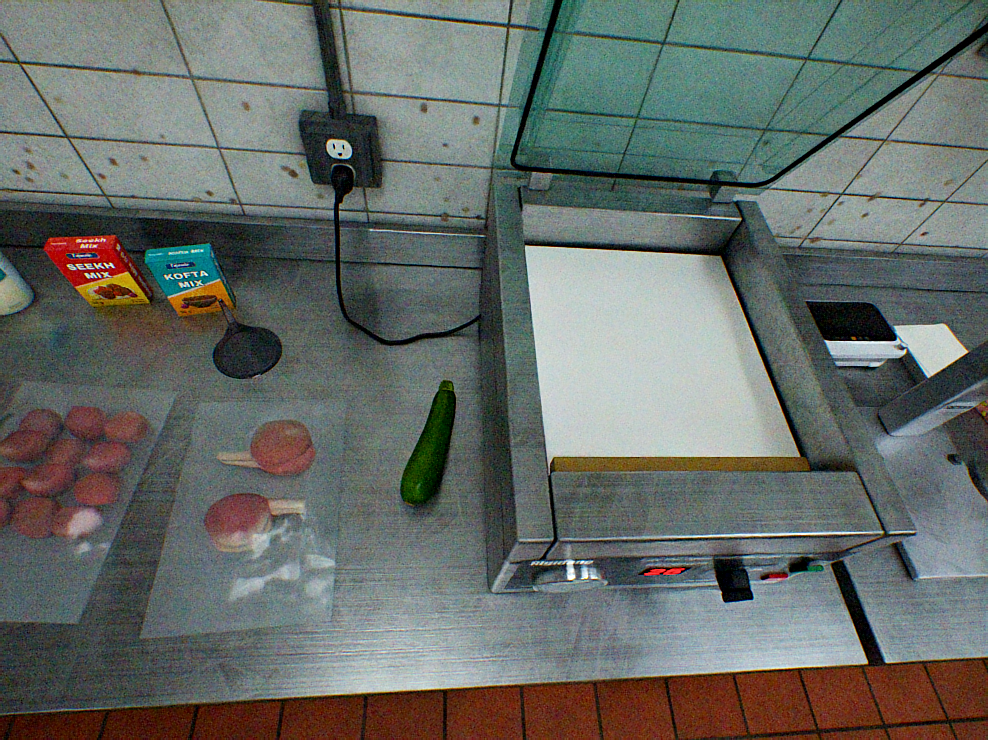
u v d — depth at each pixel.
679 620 0.650
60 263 0.722
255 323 0.820
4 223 0.806
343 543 0.653
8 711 0.524
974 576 0.717
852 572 0.713
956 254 1.010
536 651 0.612
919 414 0.773
